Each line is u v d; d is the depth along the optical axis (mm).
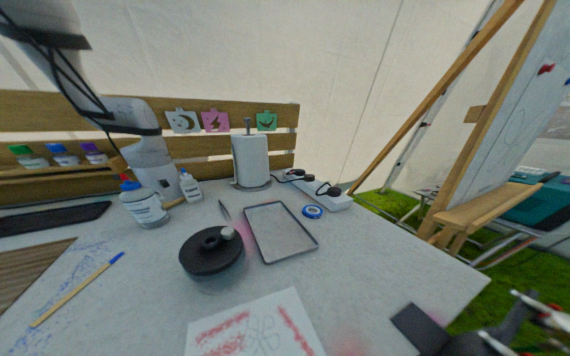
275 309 202
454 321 670
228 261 186
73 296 213
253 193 503
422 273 252
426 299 216
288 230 340
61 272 245
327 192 412
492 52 951
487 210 378
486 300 747
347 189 1482
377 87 923
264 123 569
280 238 318
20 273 240
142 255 276
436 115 1243
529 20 829
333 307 205
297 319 192
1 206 413
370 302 212
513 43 884
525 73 264
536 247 1048
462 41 979
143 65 501
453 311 203
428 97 503
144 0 431
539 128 444
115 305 204
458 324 647
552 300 752
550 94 362
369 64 816
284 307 204
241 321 190
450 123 1183
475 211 376
